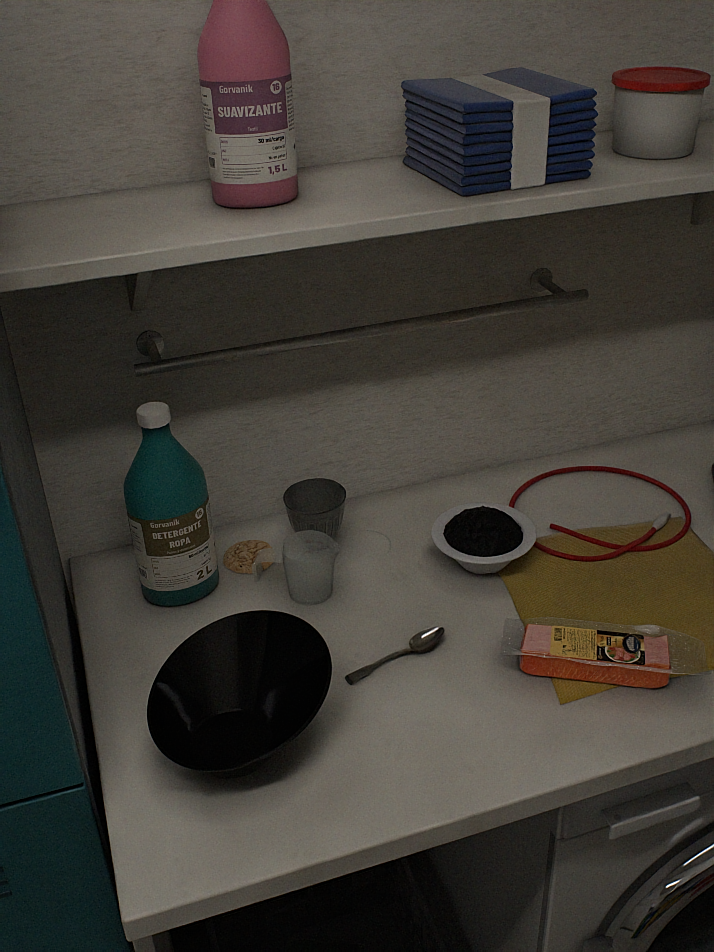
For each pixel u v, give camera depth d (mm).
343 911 1866
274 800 1002
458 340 1407
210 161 1047
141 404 1298
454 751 1049
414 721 1087
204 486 1220
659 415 1603
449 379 1435
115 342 1243
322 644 1048
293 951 1789
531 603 1250
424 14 1163
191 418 1332
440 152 1098
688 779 1176
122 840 966
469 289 1371
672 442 1581
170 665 1080
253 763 957
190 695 1086
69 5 1039
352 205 1059
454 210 1039
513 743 1055
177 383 1299
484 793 1000
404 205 1052
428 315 1280
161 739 1016
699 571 1293
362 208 1048
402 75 1191
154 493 1178
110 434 1305
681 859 1243
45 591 960
